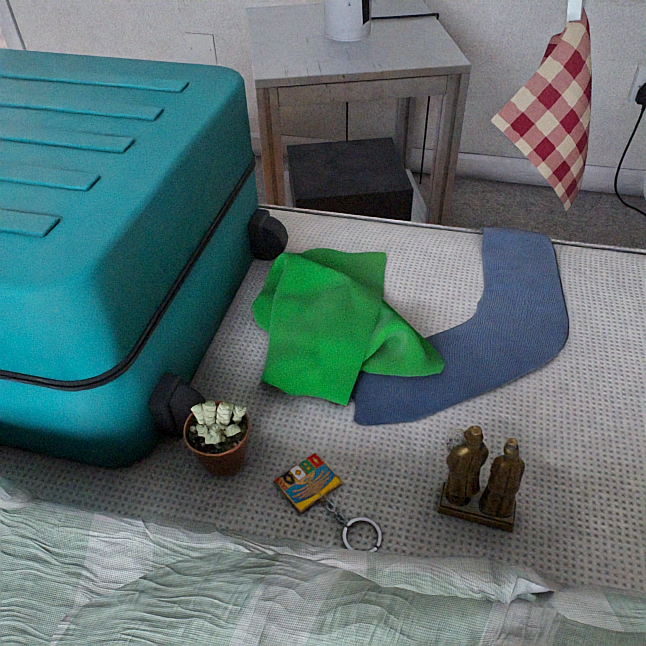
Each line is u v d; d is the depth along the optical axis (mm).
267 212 709
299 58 1120
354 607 338
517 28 1537
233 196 634
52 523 387
